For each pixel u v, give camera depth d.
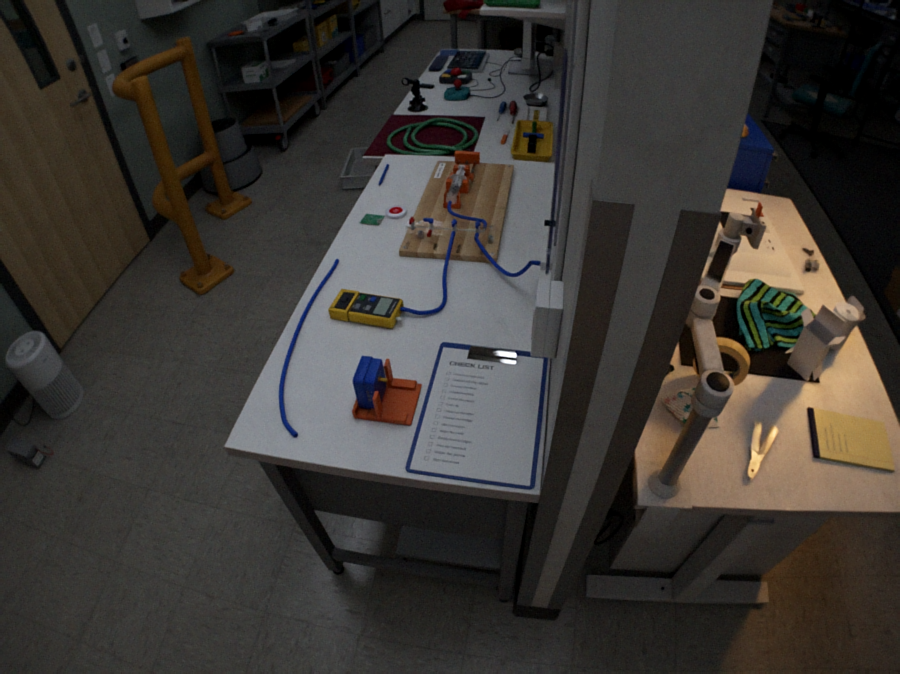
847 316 1.036
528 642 1.358
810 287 1.260
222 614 1.406
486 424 0.970
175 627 1.362
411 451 0.934
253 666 1.299
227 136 2.985
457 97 2.147
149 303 2.434
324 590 1.476
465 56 2.591
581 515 0.903
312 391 1.040
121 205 2.532
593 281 0.530
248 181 3.196
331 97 4.301
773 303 1.156
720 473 0.900
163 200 2.367
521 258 1.322
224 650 1.326
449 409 0.996
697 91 0.373
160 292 2.491
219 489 1.716
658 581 1.422
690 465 0.916
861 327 2.180
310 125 3.866
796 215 1.513
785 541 1.234
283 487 1.098
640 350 0.591
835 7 5.122
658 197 0.450
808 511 0.829
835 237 2.713
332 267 1.304
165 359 2.159
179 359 2.157
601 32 0.457
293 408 1.011
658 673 1.263
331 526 1.626
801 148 3.587
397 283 1.266
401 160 1.722
